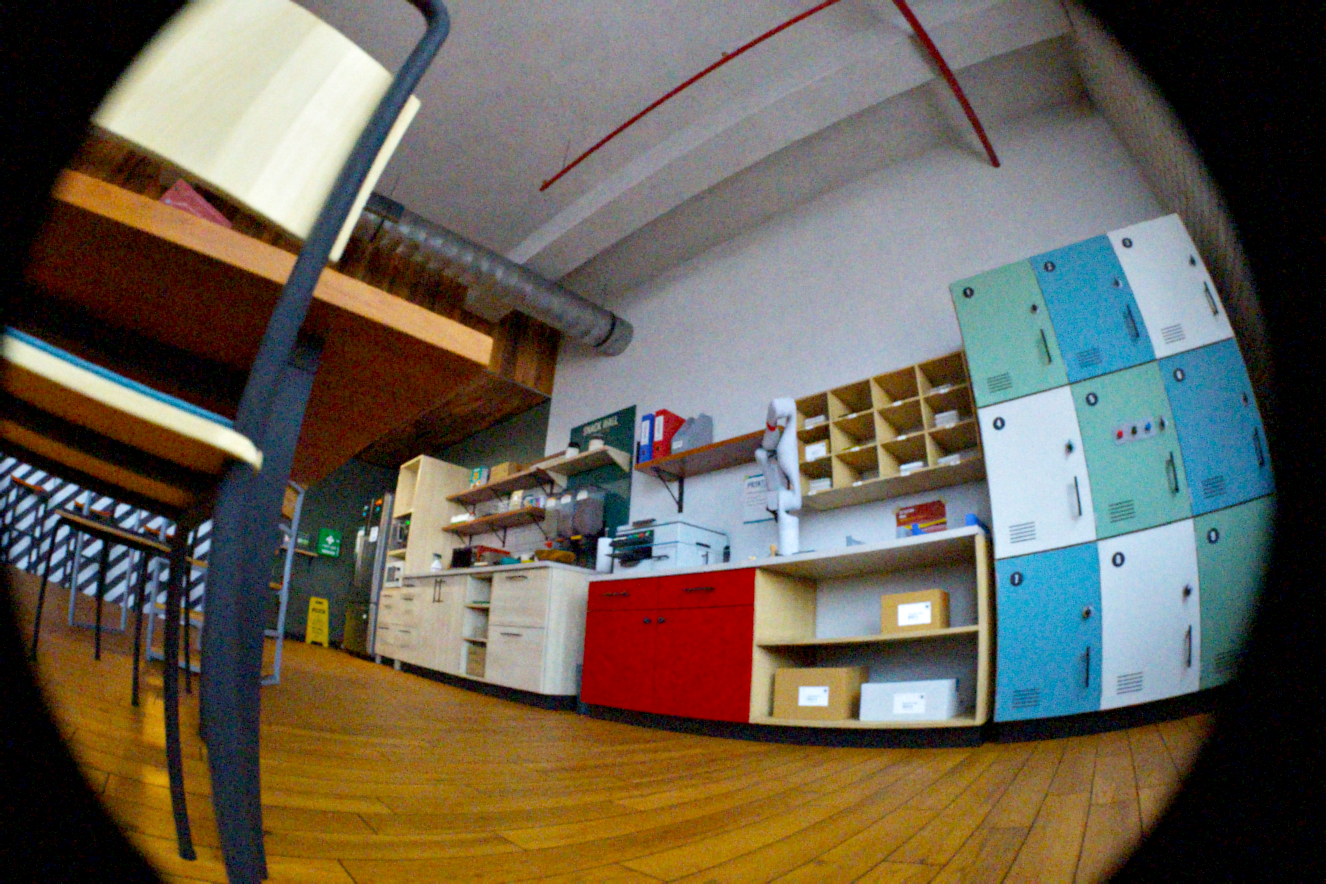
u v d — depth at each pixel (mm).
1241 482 1025
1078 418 1584
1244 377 1053
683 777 1467
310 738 1267
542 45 2456
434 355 687
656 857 782
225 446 251
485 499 5332
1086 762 962
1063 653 1410
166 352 639
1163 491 1274
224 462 265
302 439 1011
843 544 2730
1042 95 2177
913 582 2368
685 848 833
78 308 516
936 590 1908
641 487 3912
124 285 489
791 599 2552
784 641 2207
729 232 3914
